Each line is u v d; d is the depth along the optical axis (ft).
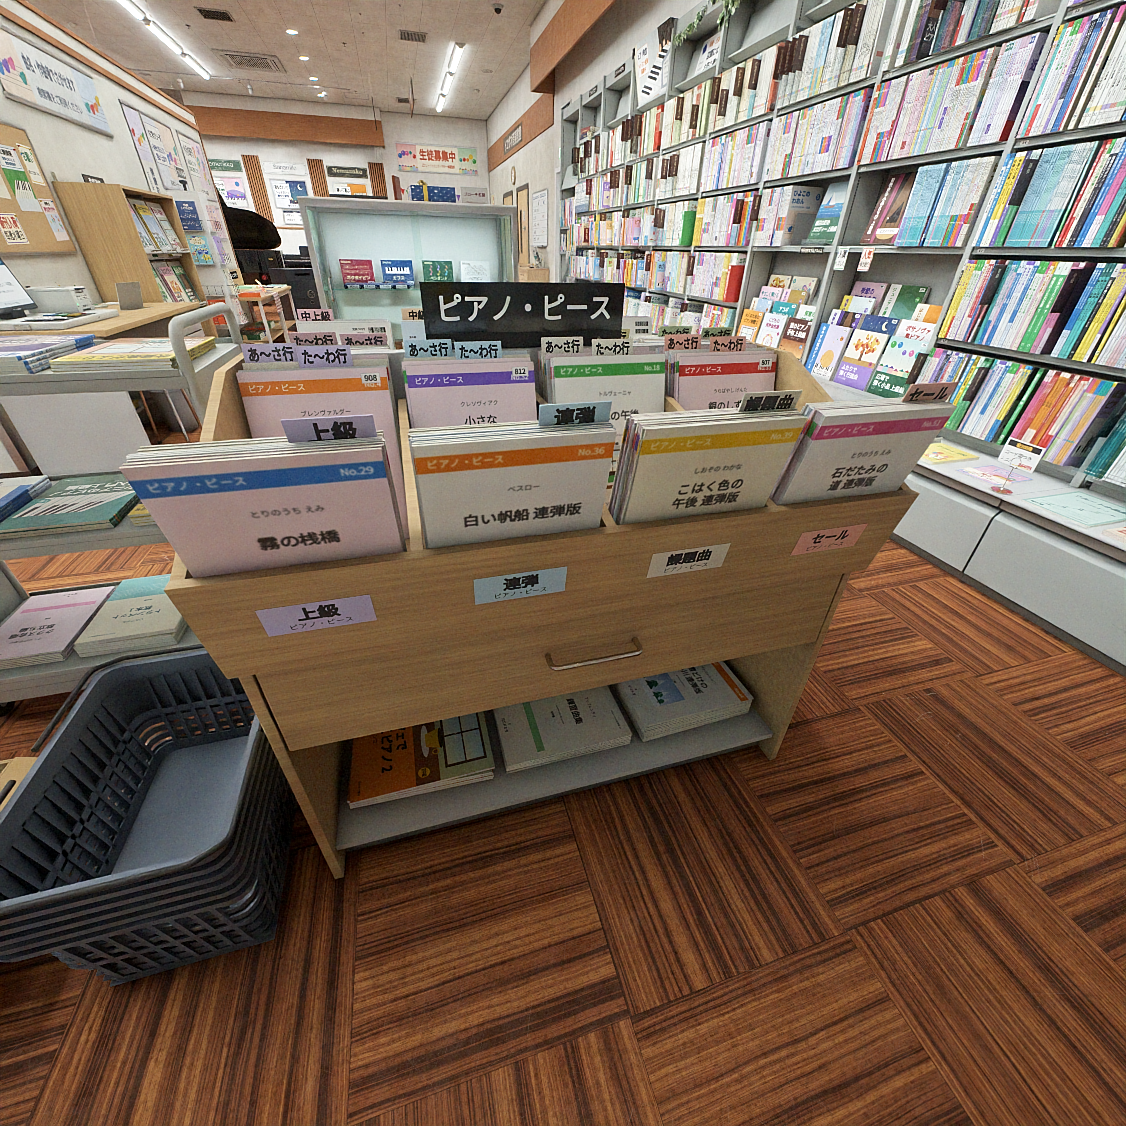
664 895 3.232
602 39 18.151
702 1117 2.400
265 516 1.702
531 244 31.242
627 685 4.149
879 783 3.952
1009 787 3.944
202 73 28.754
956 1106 2.446
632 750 3.839
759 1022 2.704
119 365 3.253
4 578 4.692
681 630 2.927
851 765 4.087
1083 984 2.871
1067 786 3.961
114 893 2.201
